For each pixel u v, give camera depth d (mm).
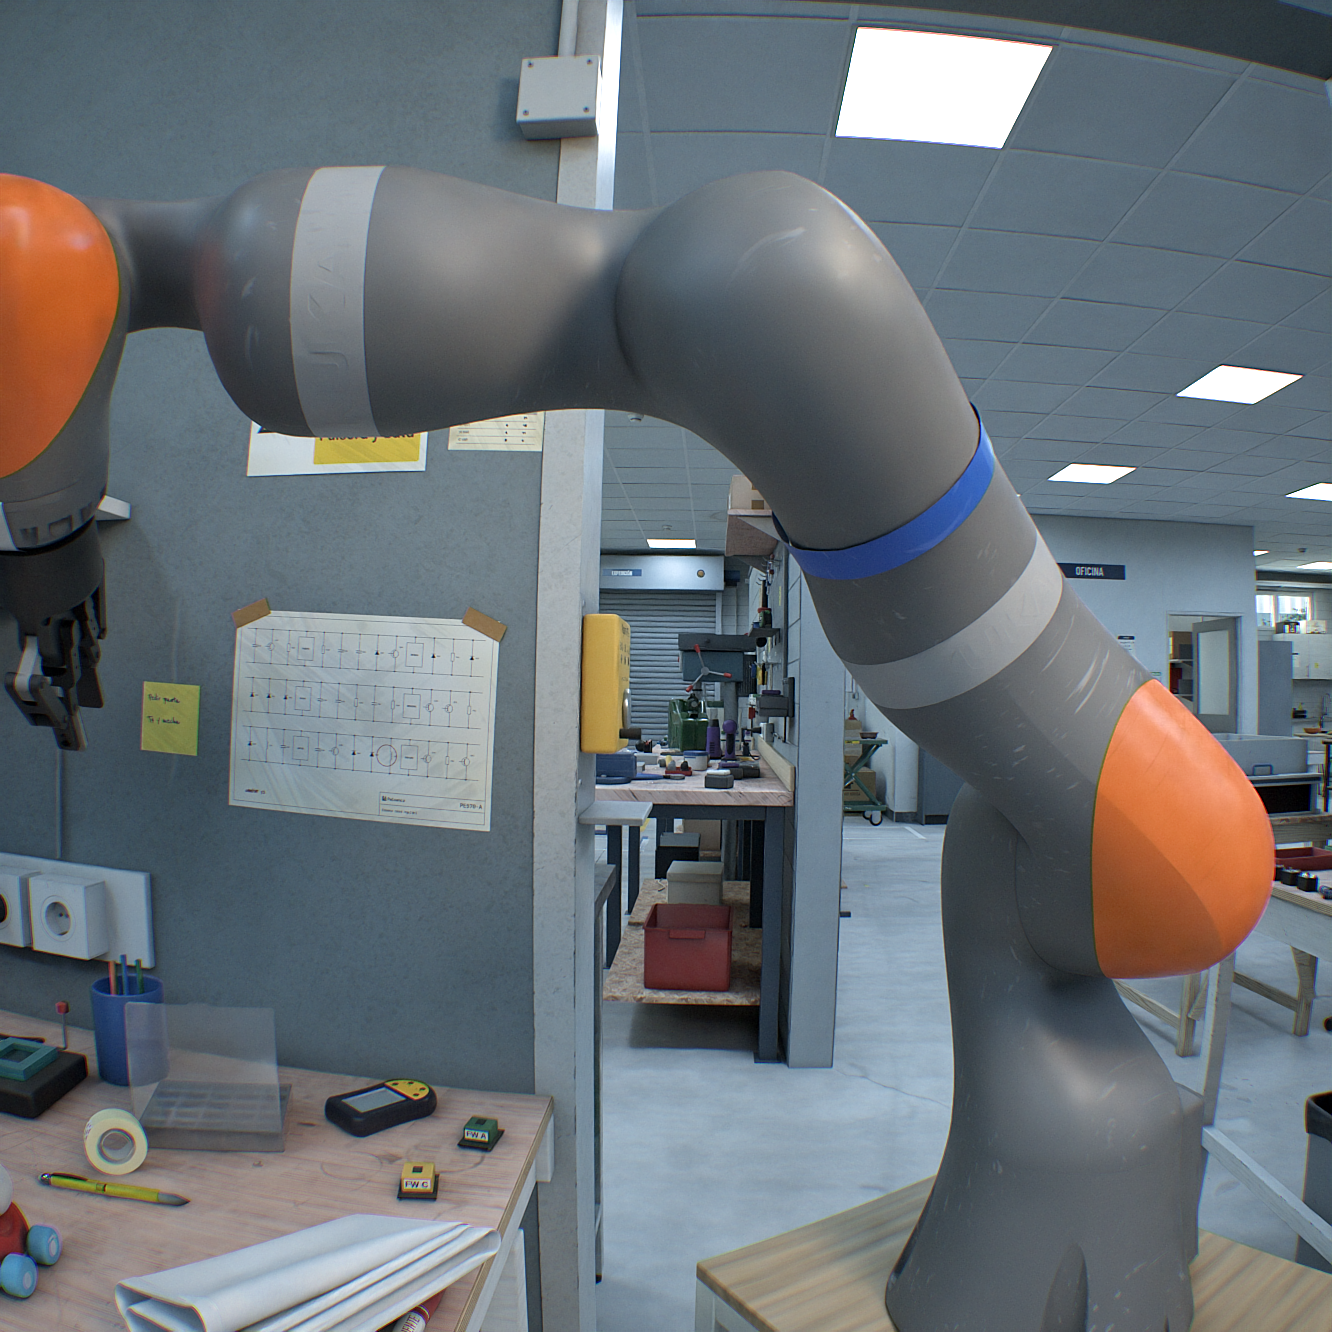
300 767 947
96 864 952
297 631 955
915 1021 3291
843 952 4289
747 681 5473
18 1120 687
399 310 385
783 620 3415
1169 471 6965
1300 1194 1734
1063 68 2318
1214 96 2310
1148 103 2416
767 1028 2938
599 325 468
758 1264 669
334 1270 473
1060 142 2717
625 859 6768
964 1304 529
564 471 951
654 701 12306
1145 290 3772
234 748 951
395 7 996
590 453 999
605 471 7802
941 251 3618
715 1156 2252
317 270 373
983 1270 530
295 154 988
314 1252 512
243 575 962
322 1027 933
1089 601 8940
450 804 939
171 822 951
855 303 369
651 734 12285
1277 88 2193
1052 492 8010
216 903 944
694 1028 3254
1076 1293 501
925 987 3706
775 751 3727
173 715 956
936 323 4400
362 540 958
